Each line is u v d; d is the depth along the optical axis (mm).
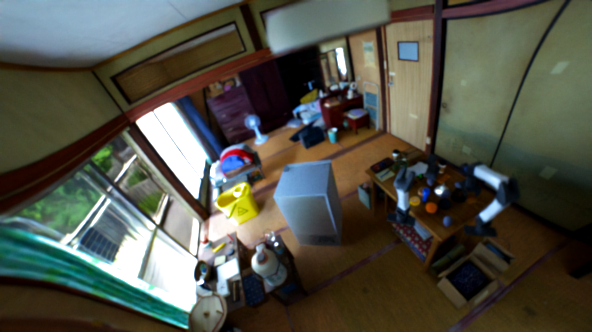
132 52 1657
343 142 3581
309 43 522
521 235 1451
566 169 1215
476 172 952
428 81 2138
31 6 672
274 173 3445
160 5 1057
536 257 1296
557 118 1158
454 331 1153
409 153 1752
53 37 884
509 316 1107
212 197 3426
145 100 1920
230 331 1487
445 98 2060
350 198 2503
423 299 1396
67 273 838
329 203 1599
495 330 1080
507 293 1199
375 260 1794
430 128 2421
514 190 764
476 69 1574
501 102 1485
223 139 5148
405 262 1684
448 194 1259
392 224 1878
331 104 3524
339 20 473
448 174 1467
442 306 1305
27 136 931
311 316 1564
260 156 4082
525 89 1255
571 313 1056
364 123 3564
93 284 927
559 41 1035
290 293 1641
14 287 701
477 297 1120
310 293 1727
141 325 1075
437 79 1992
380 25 509
